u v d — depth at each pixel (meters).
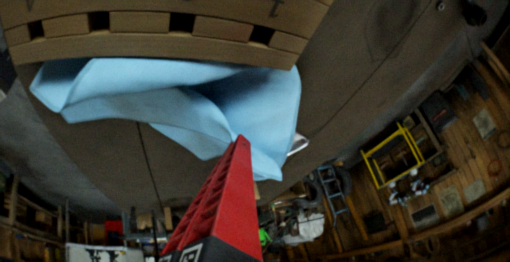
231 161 0.127
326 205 5.289
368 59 0.221
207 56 0.118
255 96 0.188
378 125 2.683
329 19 0.161
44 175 1.457
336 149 0.479
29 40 0.051
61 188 1.850
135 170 0.308
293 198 3.067
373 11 0.158
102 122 0.190
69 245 1.709
